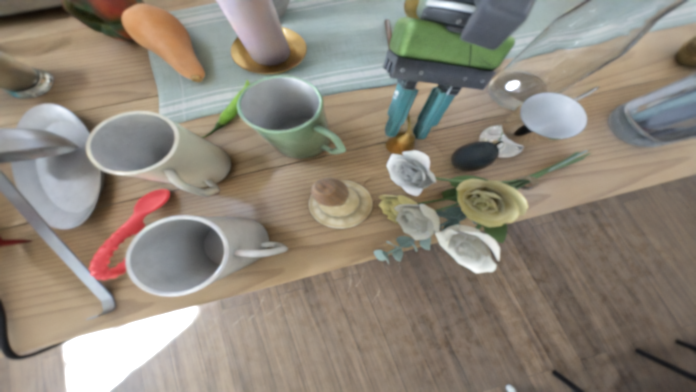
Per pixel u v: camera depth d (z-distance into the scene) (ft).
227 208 0.894
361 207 0.820
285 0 1.015
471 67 0.617
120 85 1.015
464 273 3.162
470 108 1.014
